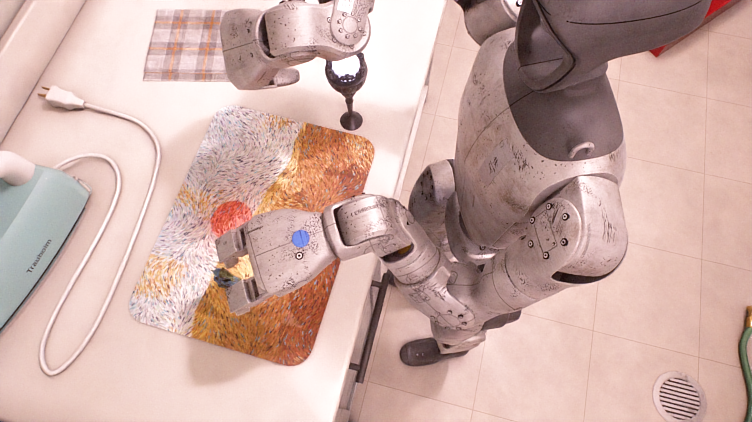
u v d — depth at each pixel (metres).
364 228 0.514
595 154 0.500
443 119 1.819
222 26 0.581
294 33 0.493
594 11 0.353
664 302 1.578
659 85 1.866
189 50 0.831
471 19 0.600
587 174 0.499
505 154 0.536
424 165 1.754
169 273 0.696
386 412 1.468
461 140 0.628
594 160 0.500
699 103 1.837
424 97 1.730
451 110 1.833
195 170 0.752
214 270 0.634
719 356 1.519
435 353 1.476
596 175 0.502
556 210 0.494
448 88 1.866
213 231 0.717
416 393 1.486
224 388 0.644
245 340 0.663
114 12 0.863
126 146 0.770
